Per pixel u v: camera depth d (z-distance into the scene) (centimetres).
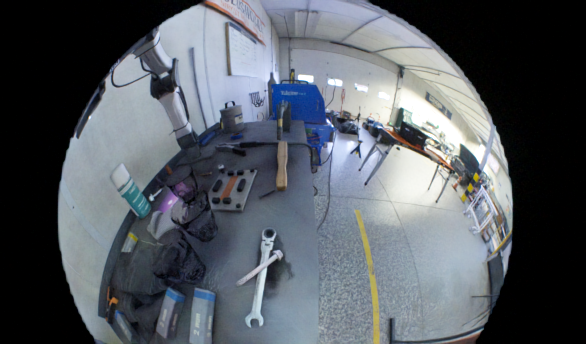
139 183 40.2
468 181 179.0
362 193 161.7
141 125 31.4
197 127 76.4
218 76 75.4
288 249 26.4
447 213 139.0
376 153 243.0
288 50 291.9
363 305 84.7
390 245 115.5
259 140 59.2
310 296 20.8
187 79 45.8
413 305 73.8
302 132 65.6
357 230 128.4
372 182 177.0
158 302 17.1
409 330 59.6
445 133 356.8
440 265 89.9
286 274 23.4
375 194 161.2
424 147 104.3
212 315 17.7
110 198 23.9
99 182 16.5
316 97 108.8
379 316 76.3
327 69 347.4
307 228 29.3
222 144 55.1
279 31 181.0
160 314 14.0
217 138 67.0
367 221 134.8
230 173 39.6
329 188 164.8
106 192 21.3
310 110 121.2
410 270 95.9
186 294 19.9
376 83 340.7
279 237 28.1
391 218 136.4
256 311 18.8
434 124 354.9
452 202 158.1
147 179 45.0
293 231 28.9
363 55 246.4
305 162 45.5
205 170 45.2
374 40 114.0
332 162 206.2
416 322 62.0
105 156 16.7
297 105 118.1
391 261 105.0
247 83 139.6
